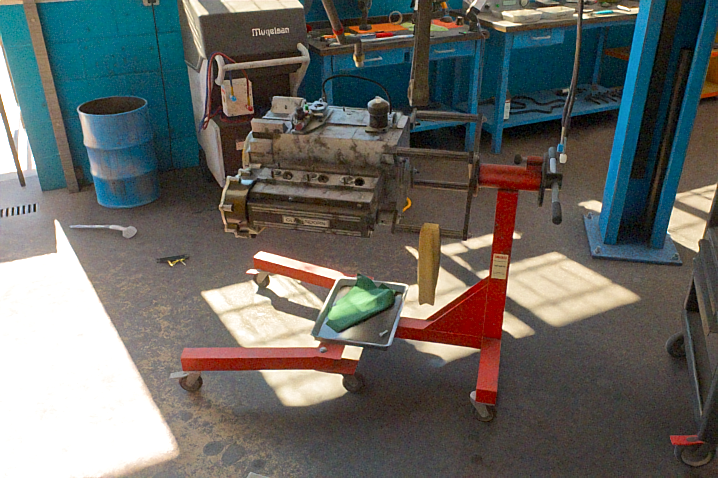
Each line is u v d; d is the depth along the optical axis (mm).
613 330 2805
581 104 5033
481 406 2279
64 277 3202
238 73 3567
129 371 2578
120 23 3881
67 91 3919
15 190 4125
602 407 2392
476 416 2317
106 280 3176
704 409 2022
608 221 3373
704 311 2093
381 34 4051
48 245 3489
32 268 3279
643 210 3549
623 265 3285
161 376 2551
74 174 4042
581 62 5524
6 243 3510
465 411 2376
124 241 3525
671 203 3264
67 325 2851
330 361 2381
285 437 2267
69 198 4016
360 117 2265
